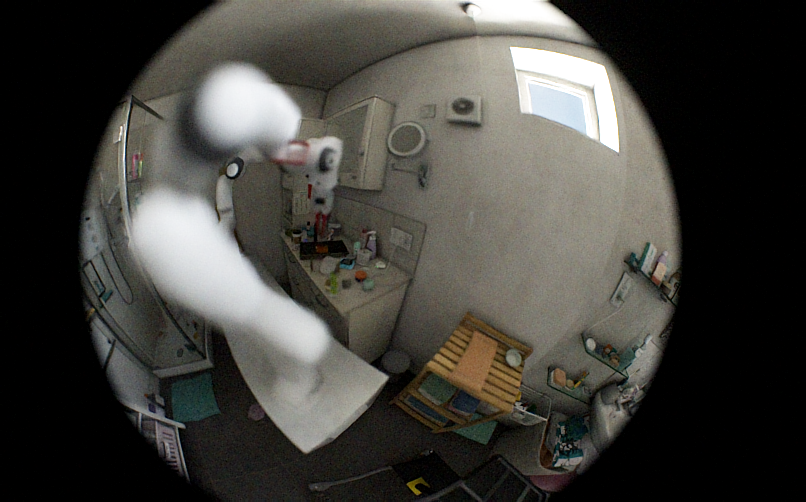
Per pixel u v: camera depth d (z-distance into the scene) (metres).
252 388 0.271
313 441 0.182
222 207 0.548
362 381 0.434
